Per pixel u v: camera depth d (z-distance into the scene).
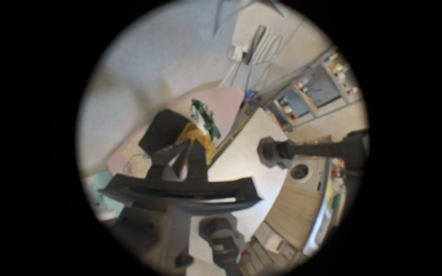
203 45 0.251
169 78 0.282
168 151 0.080
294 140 1.638
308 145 0.203
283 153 0.354
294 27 0.421
